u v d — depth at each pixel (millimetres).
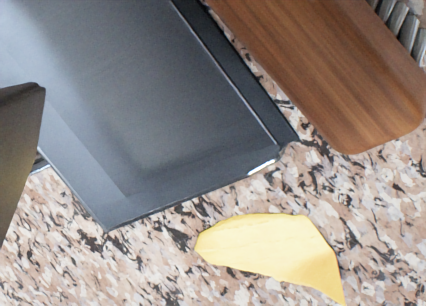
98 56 340
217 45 304
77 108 367
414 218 308
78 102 364
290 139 313
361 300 350
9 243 474
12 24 355
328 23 216
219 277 391
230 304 400
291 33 224
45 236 450
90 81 351
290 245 347
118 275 436
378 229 321
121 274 433
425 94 227
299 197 332
